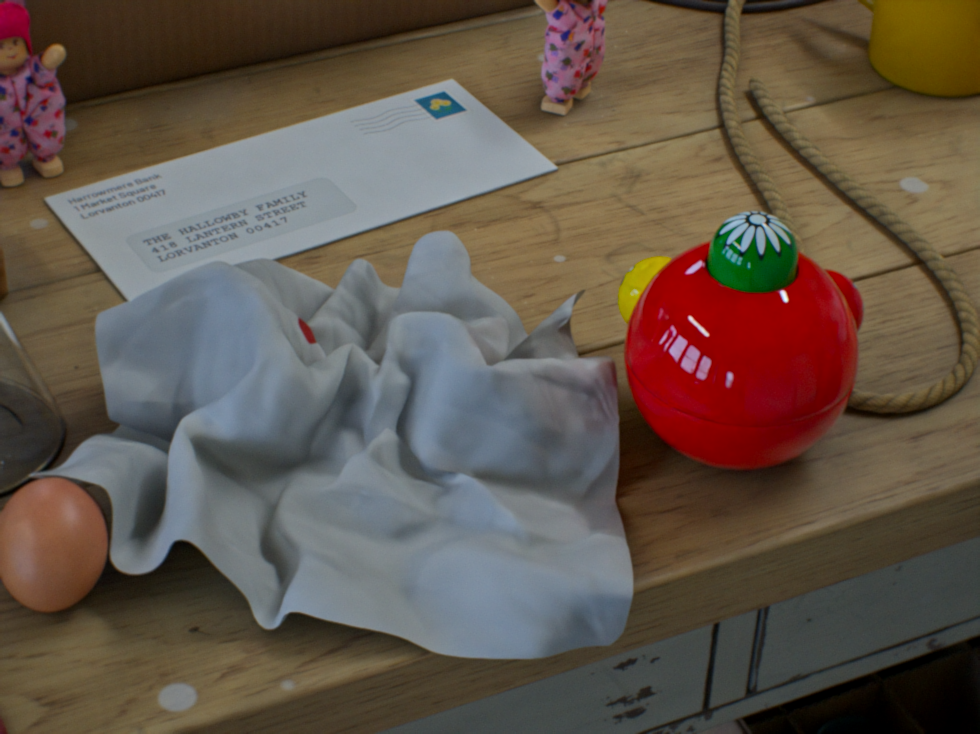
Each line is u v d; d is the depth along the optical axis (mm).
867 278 1059
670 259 948
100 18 1139
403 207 1088
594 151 1140
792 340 877
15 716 810
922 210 1104
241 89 1179
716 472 935
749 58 1223
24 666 830
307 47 1209
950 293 1039
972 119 1178
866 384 987
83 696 819
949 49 1173
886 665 1070
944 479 936
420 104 1168
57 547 830
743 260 876
